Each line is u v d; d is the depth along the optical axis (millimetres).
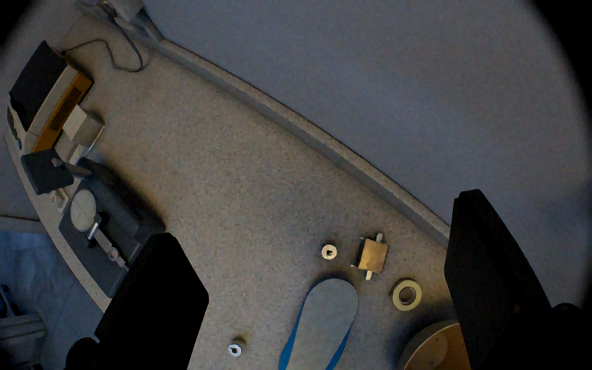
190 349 77
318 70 297
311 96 375
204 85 578
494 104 152
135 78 609
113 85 618
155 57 611
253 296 507
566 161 124
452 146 240
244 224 526
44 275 1536
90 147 595
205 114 567
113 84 618
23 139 506
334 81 297
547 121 119
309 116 451
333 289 441
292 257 508
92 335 1429
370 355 465
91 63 648
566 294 234
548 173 150
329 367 448
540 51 87
